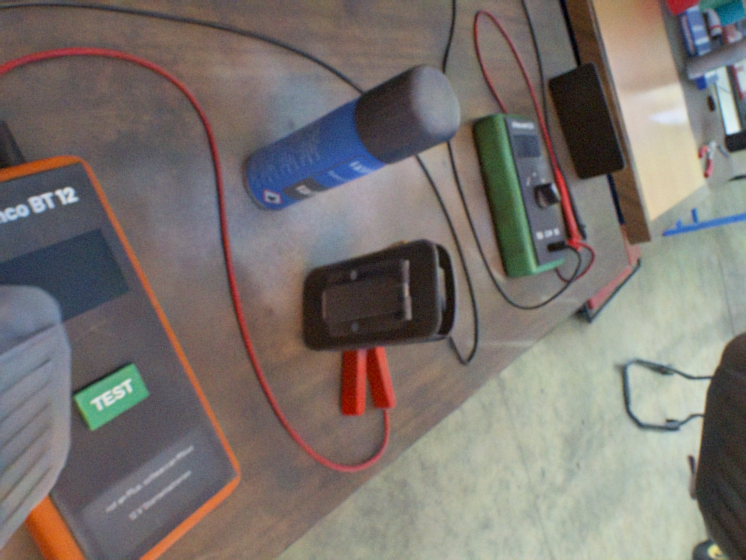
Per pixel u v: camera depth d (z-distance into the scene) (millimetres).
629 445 3010
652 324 3601
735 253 5845
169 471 276
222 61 389
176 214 345
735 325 5291
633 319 3369
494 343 581
